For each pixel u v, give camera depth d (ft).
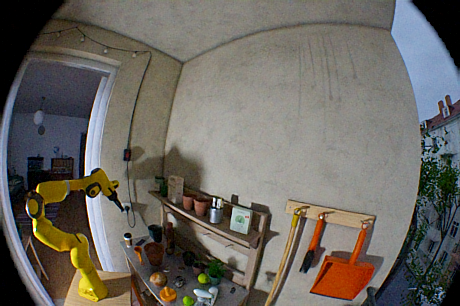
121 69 2.259
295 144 2.033
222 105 2.780
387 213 1.246
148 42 2.447
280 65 2.106
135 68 2.559
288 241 1.844
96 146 2.448
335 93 1.659
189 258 2.712
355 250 1.240
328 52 1.615
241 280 2.361
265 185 2.287
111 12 0.952
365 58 1.268
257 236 2.008
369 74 1.295
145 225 3.583
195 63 3.381
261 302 2.217
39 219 0.649
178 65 3.599
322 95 1.773
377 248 1.262
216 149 2.836
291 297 1.908
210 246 2.928
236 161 2.583
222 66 2.821
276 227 2.166
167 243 3.149
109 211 2.653
